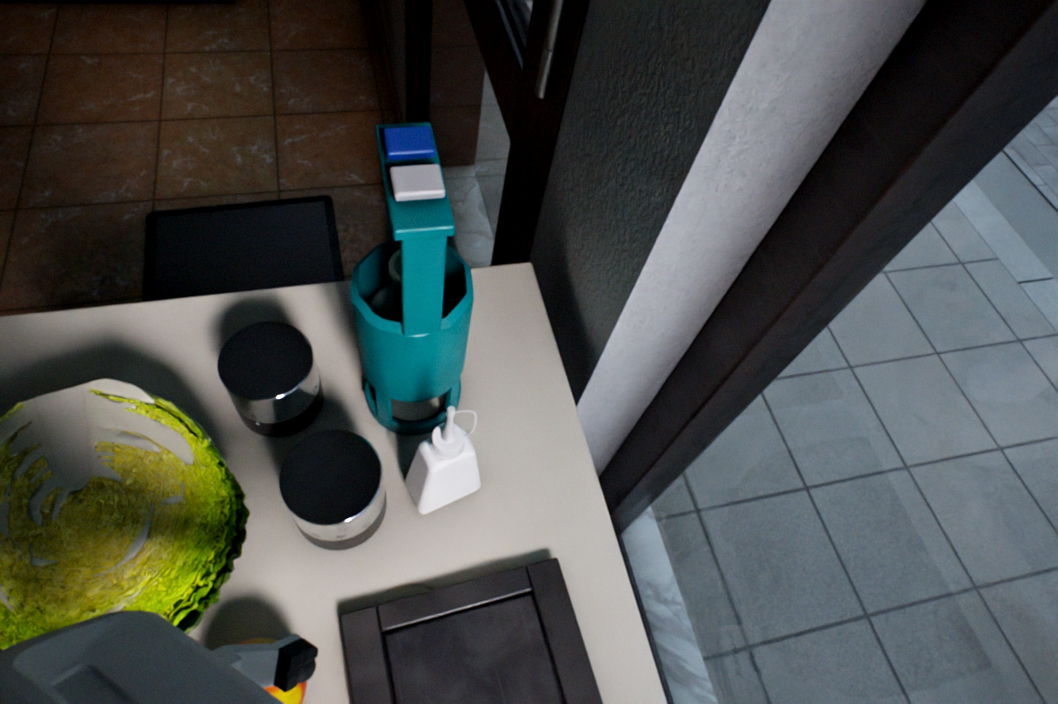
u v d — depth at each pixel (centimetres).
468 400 55.8
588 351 60.8
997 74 29.8
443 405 54.3
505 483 52.2
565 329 66.8
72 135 185.7
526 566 47.8
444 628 44.5
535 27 64.3
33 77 196.0
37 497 39.9
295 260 171.4
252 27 222.7
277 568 46.5
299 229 177.1
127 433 42.2
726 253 47.9
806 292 44.2
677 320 55.2
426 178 32.6
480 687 42.9
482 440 54.0
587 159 54.9
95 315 55.5
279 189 184.9
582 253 59.0
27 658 24.0
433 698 42.2
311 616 45.1
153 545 39.1
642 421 72.7
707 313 55.4
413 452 52.6
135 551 38.8
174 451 41.8
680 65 38.5
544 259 70.9
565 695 43.4
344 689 43.0
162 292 160.9
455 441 42.5
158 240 169.2
